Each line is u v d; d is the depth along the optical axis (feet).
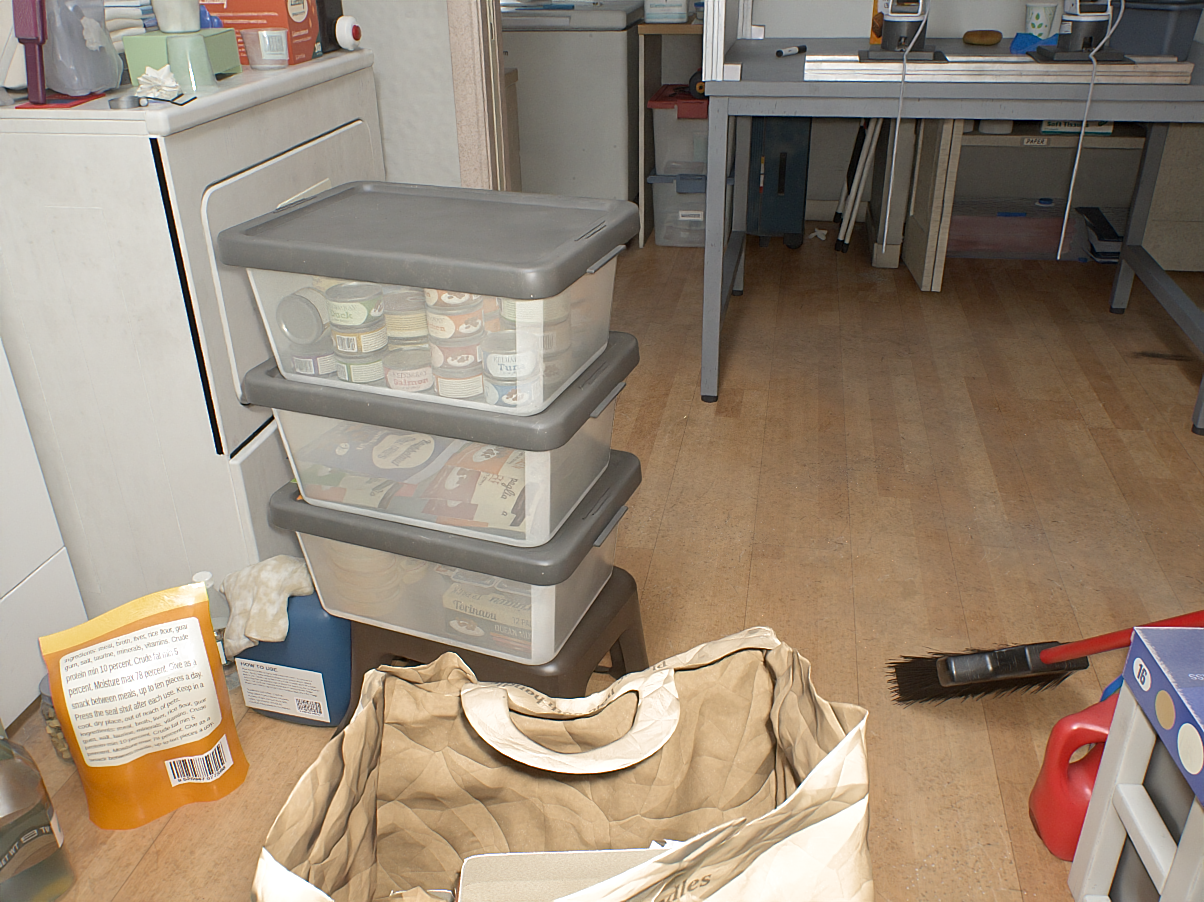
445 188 4.398
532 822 2.398
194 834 4.750
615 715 2.236
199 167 4.752
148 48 5.023
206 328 4.903
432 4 6.489
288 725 5.383
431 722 2.248
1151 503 7.220
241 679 5.305
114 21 5.047
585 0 12.824
